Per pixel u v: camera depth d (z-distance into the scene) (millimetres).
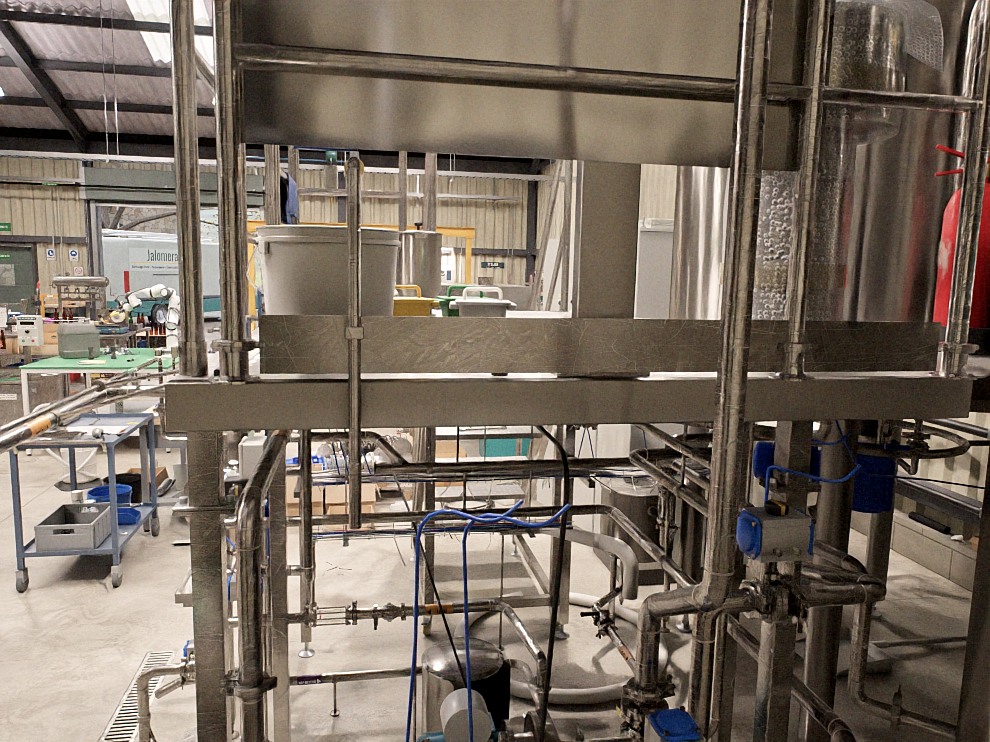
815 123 1312
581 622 3890
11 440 1514
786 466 1425
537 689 2346
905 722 1747
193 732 2815
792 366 1369
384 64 1170
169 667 2540
